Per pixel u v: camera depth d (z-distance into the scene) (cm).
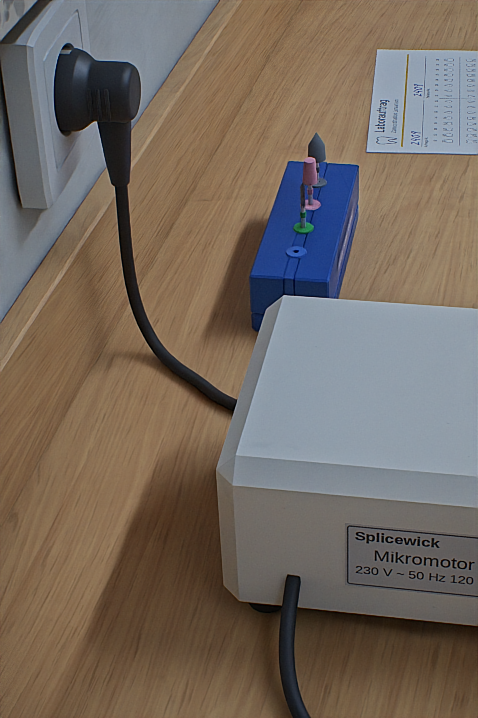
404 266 82.4
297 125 96.3
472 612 58.4
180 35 89.2
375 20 109.0
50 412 70.8
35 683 59.2
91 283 74.3
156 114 82.9
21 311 67.8
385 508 56.2
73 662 60.0
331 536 57.5
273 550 58.5
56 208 73.0
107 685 59.0
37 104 64.8
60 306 70.5
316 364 61.6
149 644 60.7
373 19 109.2
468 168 90.9
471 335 62.8
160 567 64.2
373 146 93.4
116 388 74.6
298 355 62.1
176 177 86.2
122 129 68.7
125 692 58.7
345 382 60.5
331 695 58.1
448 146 93.0
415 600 58.6
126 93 67.0
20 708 58.2
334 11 110.6
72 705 58.2
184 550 65.0
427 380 60.4
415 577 57.9
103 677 59.3
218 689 58.6
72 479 69.1
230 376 75.0
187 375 74.4
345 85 100.7
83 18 70.2
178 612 62.0
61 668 59.8
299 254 77.1
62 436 71.7
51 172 67.3
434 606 58.6
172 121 84.2
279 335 63.3
